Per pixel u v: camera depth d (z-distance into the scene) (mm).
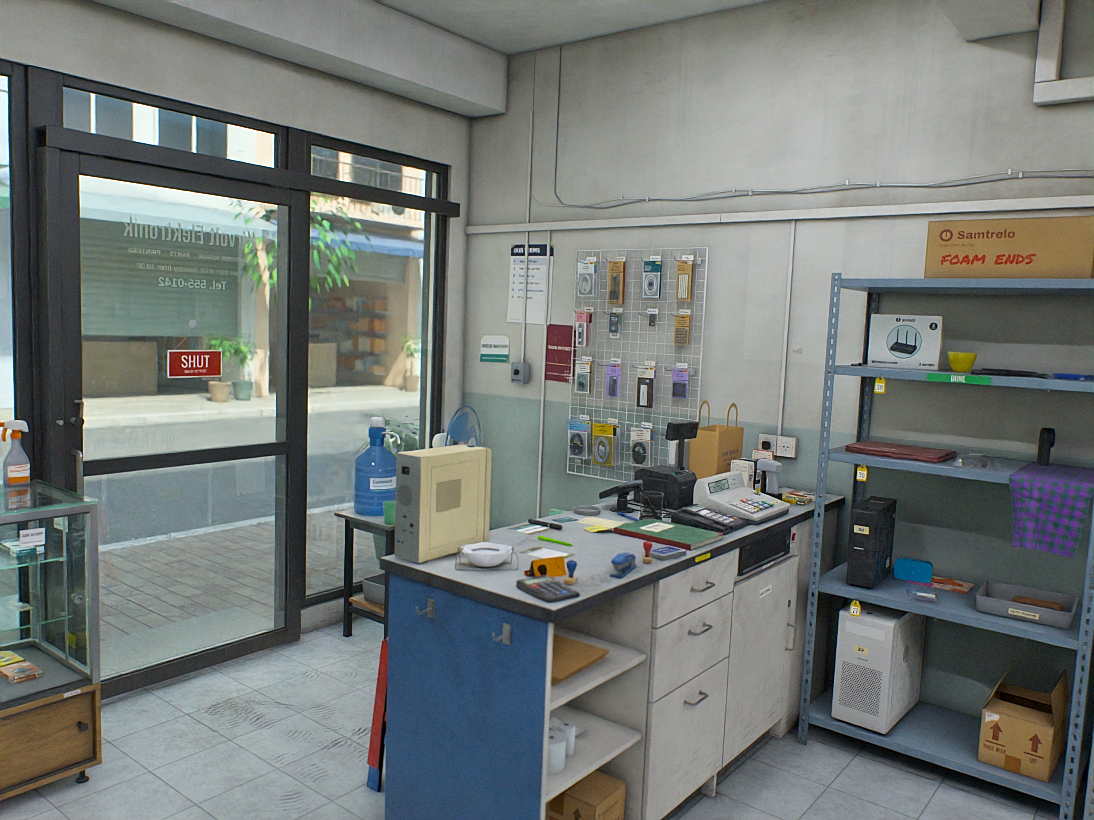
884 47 3391
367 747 3117
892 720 3162
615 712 2528
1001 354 3193
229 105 3637
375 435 4097
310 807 2721
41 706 2656
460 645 2226
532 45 4396
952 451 3137
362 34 3825
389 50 3953
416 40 4075
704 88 3886
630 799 2512
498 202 4686
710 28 3851
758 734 3094
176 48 3434
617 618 2506
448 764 2279
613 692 2529
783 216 3666
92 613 2751
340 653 3974
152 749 3036
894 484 3460
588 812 2384
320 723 3285
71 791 2750
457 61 4298
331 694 3541
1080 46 2984
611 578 2284
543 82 4451
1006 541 3216
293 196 3845
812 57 3572
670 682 2520
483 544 2402
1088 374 3024
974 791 2977
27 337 3126
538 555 2480
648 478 3228
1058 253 2700
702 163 3913
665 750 2536
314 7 3617
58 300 3096
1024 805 2898
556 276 4467
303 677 3695
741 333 3839
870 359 3246
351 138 4152
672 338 4059
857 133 3475
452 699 2255
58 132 3033
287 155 3903
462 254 4828
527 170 4548
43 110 3078
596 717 2560
